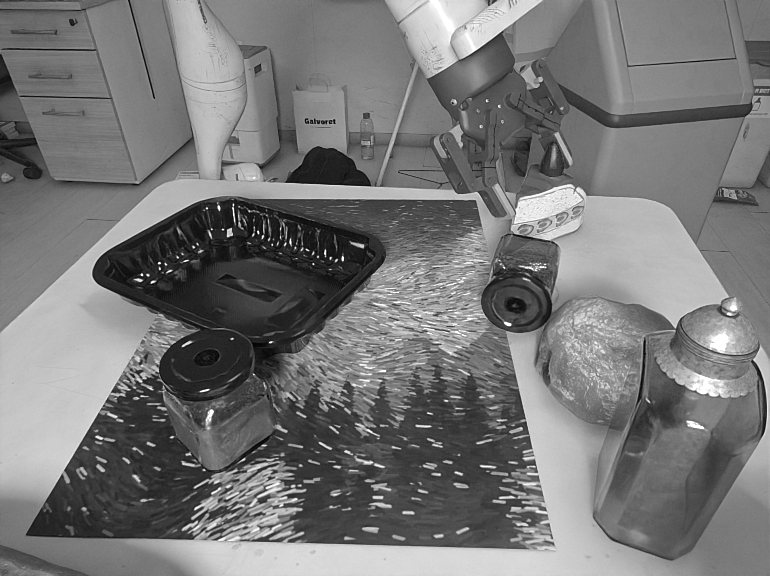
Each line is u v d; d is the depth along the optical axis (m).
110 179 2.320
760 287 1.693
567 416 0.369
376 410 0.374
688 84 1.160
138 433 0.361
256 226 0.555
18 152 2.703
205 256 0.539
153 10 2.361
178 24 0.699
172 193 0.660
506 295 0.423
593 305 0.370
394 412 0.373
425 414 0.371
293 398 0.385
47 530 0.306
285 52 2.519
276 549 0.297
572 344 0.358
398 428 0.361
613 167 1.223
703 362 0.235
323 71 2.548
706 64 1.172
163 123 2.501
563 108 0.517
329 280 0.502
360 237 0.498
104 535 0.303
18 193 2.320
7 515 0.315
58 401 0.387
